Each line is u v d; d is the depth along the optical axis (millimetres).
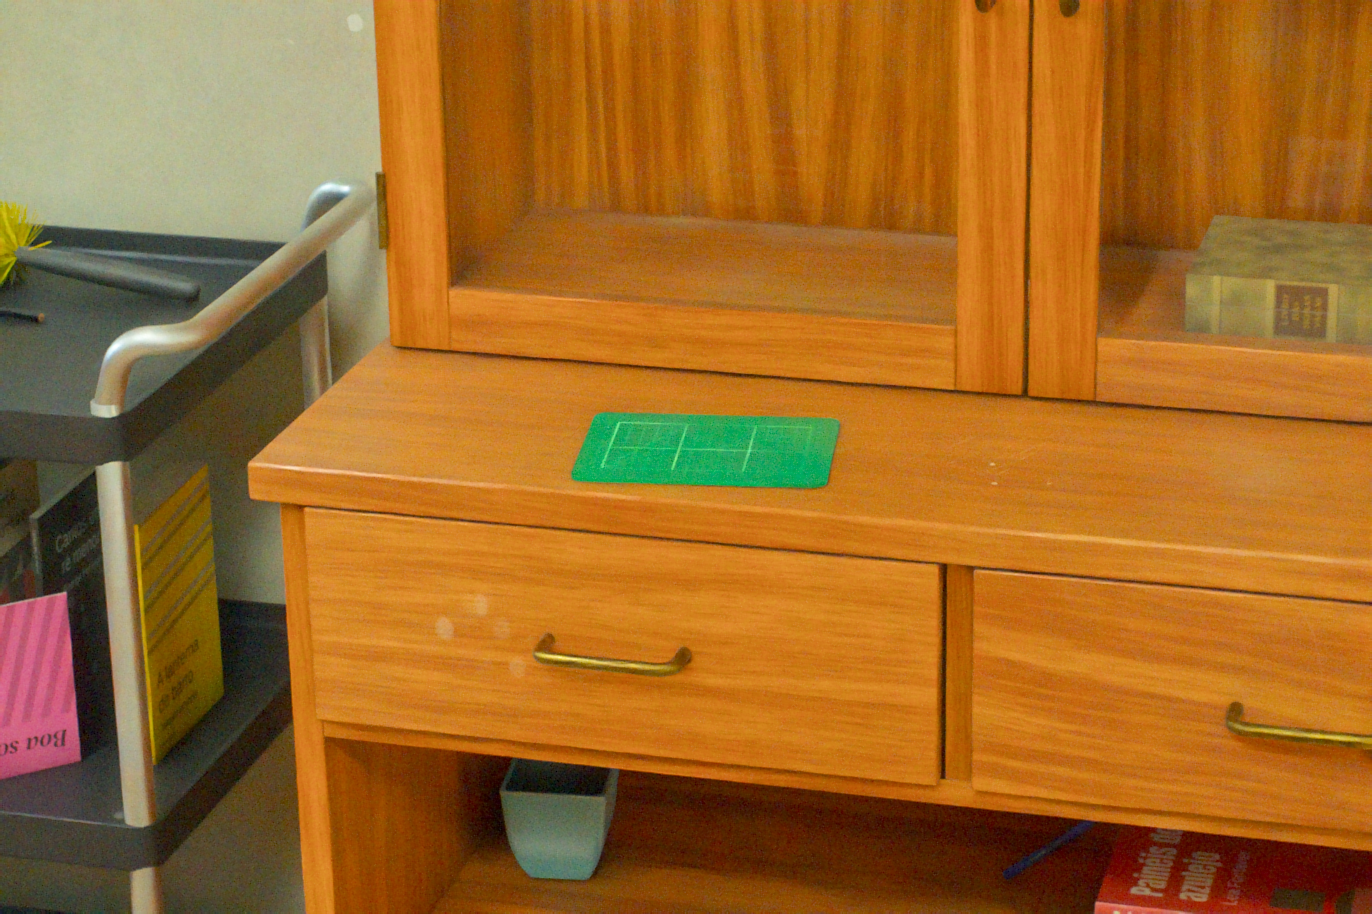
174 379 2716
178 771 2889
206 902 3340
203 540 2959
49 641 2863
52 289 2986
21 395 2740
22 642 2852
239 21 3015
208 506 2963
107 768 2896
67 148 3102
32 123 3103
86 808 2829
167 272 2953
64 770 2894
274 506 3171
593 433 2547
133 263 3049
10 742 2874
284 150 3046
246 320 2845
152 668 2878
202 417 3159
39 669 2867
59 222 3130
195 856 3325
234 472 3170
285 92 3027
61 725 2892
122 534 2665
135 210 3105
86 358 2819
